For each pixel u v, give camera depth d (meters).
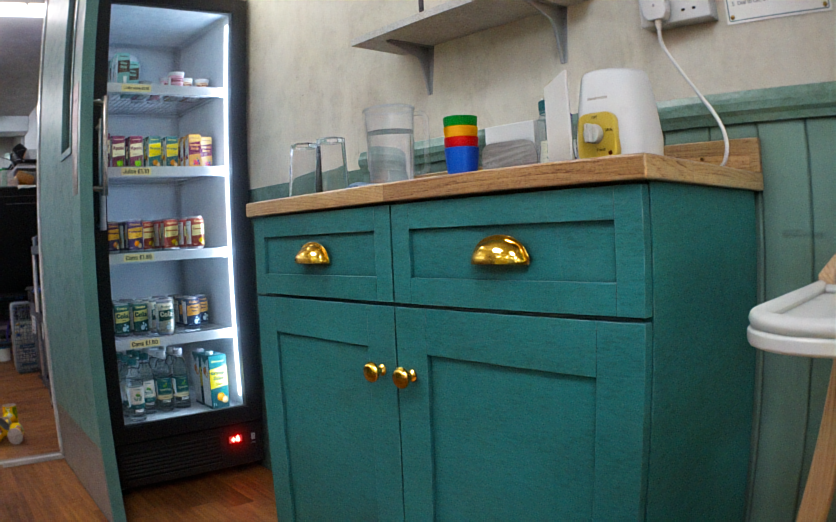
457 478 1.009
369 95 1.791
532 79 1.380
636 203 0.745
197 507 1.984
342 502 1.252
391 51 1.630
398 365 1.085
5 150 6.907
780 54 0.963
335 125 1.915
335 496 1.269
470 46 1.504
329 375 1.250
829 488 0.514
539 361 0.869
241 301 2.279
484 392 0.957
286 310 1.335
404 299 1.063
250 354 2.301
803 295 0.493
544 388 0.874
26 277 4.710
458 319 0.977
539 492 0.887
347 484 1.234
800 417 0.978
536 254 0.872
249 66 2.288
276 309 1.364
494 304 0.923
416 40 1.540
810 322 0.346
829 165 0.919
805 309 0.462
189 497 2.069
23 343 4.171
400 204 1.056
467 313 0.963
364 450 1.184
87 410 1.827
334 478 1.266
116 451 1.982
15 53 3.981
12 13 3.050
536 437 0.888
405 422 1.081
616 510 0.782
